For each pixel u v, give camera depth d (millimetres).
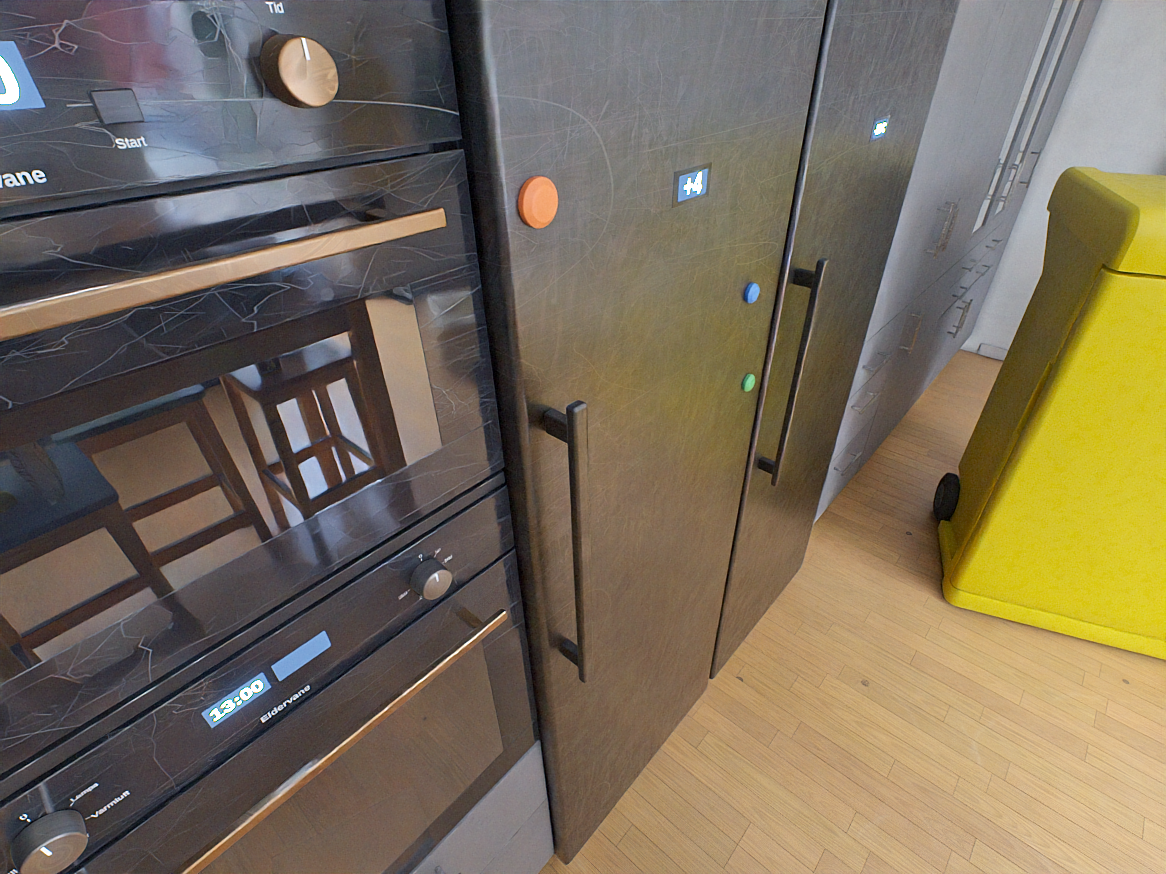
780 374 1180
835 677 1809
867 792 1537
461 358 574
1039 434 1617
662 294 742
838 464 2135
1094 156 2870
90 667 422
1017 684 1788
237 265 353
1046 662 1849
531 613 836
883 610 2016
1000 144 2154
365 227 404
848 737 1656
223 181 376
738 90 699
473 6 425
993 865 1402
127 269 351
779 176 857
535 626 848
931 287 2190
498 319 574
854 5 837
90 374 357
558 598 836
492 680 846
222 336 405
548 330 606
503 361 601
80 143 316
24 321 291
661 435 886
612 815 1494
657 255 702
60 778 435
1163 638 1806
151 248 356
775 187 861
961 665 1841
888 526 2355
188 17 329
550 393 648
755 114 747
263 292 414
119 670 438
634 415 803
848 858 1415
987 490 1847
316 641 570
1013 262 3275
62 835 429
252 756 565
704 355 893
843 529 2342
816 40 791
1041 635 1931
